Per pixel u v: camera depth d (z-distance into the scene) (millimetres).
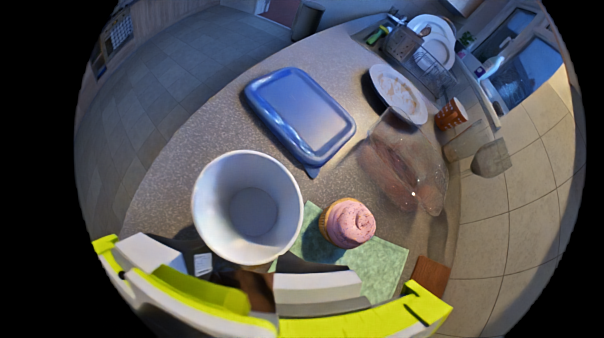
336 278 55
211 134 180
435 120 448
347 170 243
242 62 1366
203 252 65
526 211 129
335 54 375
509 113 271
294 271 61
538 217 86
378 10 1369
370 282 172
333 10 1562
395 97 370
